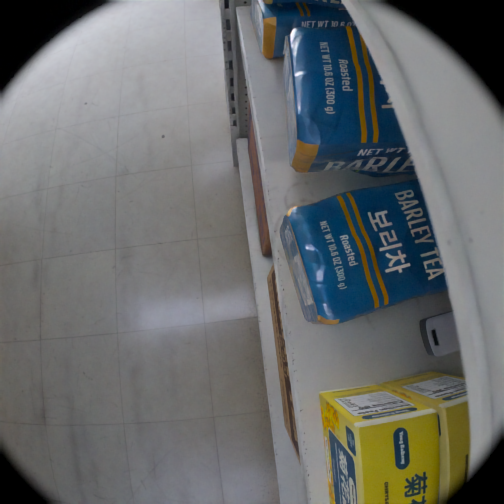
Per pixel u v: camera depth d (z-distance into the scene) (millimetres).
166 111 1068
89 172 1013
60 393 846
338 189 353
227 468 800
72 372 861
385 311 320
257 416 834
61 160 1028
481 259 52
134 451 810
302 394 301
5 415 824
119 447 812
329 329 316
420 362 307
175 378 858
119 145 1037
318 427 294
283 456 648
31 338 883
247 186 797
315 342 313
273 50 375
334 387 303
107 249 948
